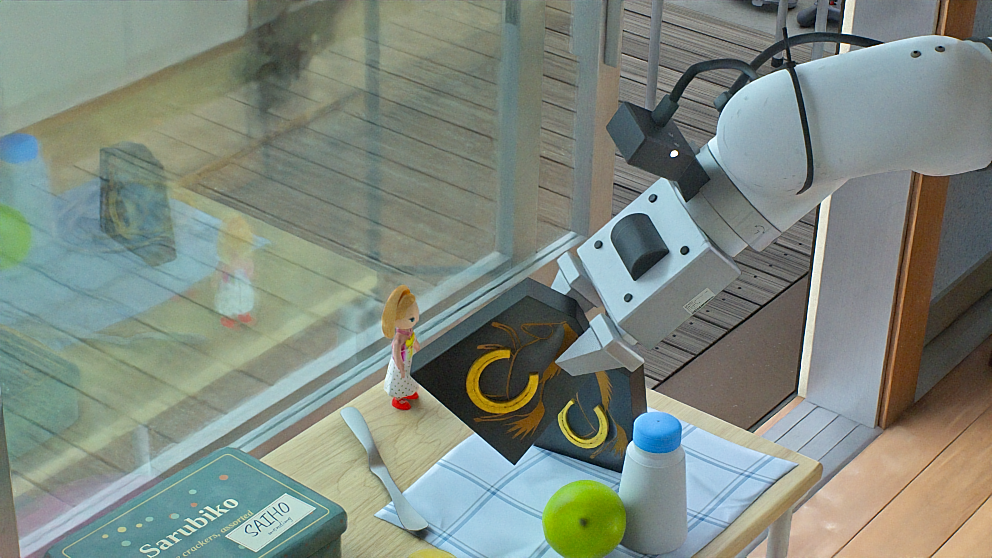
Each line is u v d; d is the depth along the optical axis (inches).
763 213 50.09
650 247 50.75
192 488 61.85
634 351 51.39
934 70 46.65
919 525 110.30
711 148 50.71
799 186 48.30
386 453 67.55
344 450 67.64
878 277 113.54
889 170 47.66
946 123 46.63
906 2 105.43
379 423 69.09
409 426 68.98
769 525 65.64
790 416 119.01
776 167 47.93
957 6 105.65
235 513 60.81
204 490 61.78
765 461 67.67
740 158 48.26
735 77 161.16
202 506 61.07
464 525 64.15
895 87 46.81
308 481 66.05
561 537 61.24
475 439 68.34
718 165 50.23
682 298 50.93
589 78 80.74
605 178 83.68
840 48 109.68
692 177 49.91
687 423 69.52
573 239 84.04
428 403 70.24
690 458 67.71
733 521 64.77
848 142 47.20
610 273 51.85
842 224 113.66
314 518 60.70
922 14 105.11
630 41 166.91
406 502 64.99
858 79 47.19
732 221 50.11
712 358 124.38
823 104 47.40
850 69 47.35
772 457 67.88
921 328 117.62
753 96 48.22
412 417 69.46
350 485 65.92
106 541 59.46
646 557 62.97
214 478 62.34
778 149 47.76
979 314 129.86
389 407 69.96
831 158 47.41
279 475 62.56
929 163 47.45
